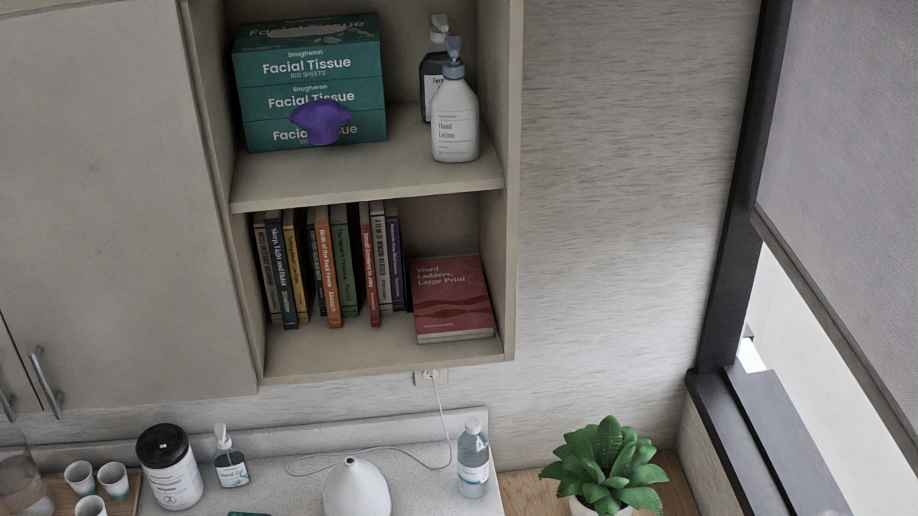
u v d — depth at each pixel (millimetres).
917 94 1038
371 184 1198
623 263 1683
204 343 1259
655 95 1467
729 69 1454
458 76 1164
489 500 1755
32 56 959
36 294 1165
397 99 1398
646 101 1472
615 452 1795
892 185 1124
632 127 1500
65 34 950
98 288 1174
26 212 1084
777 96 1447
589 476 1764
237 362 1290
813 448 1738
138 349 1250
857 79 1183
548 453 2000
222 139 1161
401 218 1538
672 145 1534
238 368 1298
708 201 1620
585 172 1544
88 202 1090
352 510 1619
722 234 1668
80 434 1771
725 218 1646
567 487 1730
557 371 1838
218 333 1251
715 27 1402
